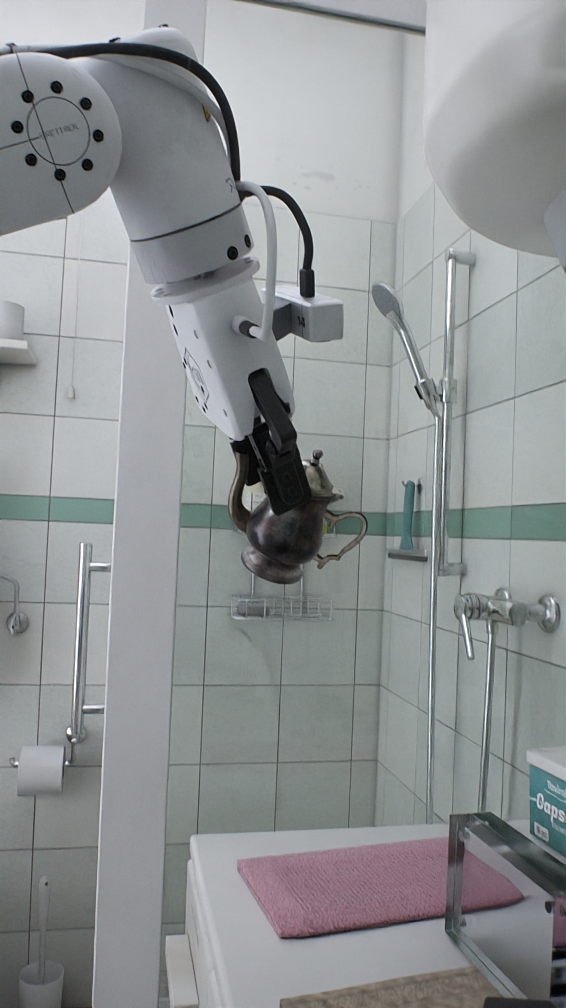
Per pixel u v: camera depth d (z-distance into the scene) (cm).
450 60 58.8
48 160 34.5
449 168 64.9
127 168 42.3
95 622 182.3
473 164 62.1
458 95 58.5
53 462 181.6
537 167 59.8
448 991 54.3
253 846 80.0
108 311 185.5
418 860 75.9
